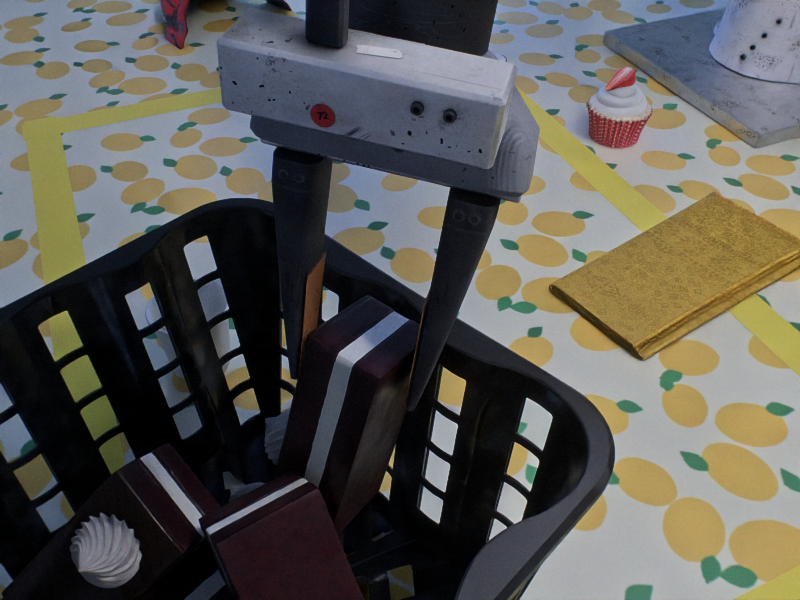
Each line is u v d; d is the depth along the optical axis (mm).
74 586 394
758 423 561
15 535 431
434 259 697
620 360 607
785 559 482
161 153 827
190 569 397
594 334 628
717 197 753
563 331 630
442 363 382
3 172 798
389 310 383
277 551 348
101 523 364
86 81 947
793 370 599
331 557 360
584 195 773
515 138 282
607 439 328
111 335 429
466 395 381
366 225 734
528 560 287
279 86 236
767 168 811
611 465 320
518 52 1014
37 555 400
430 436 420
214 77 957
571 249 709
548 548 292
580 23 1083
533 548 290
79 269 408
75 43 1027
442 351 378
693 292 650
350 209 753
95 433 551
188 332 467
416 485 447
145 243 425
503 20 1090
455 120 228
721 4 1137
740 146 843
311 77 231
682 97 920
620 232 728
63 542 392
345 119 238
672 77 927
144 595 386
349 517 414
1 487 410
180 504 385
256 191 775
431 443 418
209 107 901
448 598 460
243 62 233
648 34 1014
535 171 805
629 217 746
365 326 367
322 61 227
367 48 234
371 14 260
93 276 405
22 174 796
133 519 372
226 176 795
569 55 1008
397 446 458
